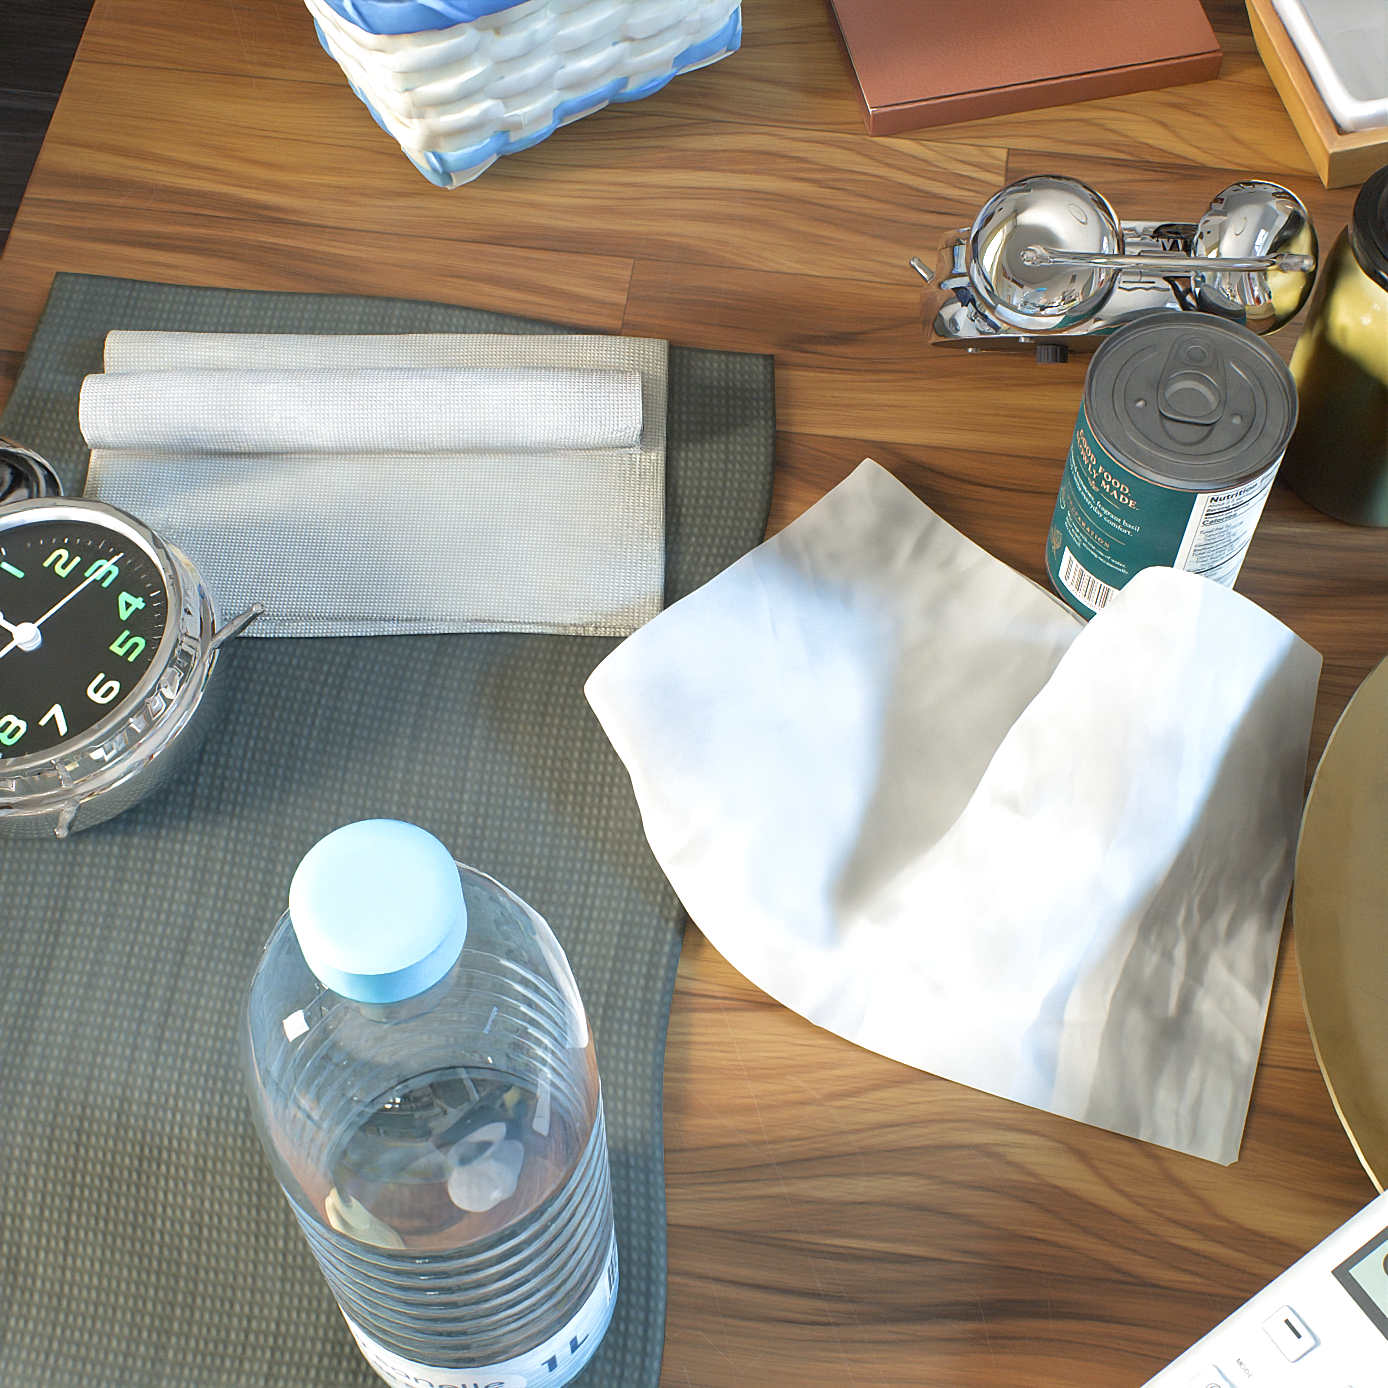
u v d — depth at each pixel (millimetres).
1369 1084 689
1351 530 834
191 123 937
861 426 859
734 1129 722
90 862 768
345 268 898
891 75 928
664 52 895
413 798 779
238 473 844
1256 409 738
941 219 909
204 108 941
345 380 831
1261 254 745
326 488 840
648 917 755
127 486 839
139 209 914
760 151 927
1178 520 739
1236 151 926
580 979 745
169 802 779
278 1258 701
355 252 902
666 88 945
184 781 783
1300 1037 736
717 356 871
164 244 905
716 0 891
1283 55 902
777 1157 718
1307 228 757
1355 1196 710
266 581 817
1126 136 930
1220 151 926
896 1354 687
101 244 905
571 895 761
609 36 873
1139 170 921
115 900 761
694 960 751
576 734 791
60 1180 713
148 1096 727
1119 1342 688
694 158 926
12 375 873
